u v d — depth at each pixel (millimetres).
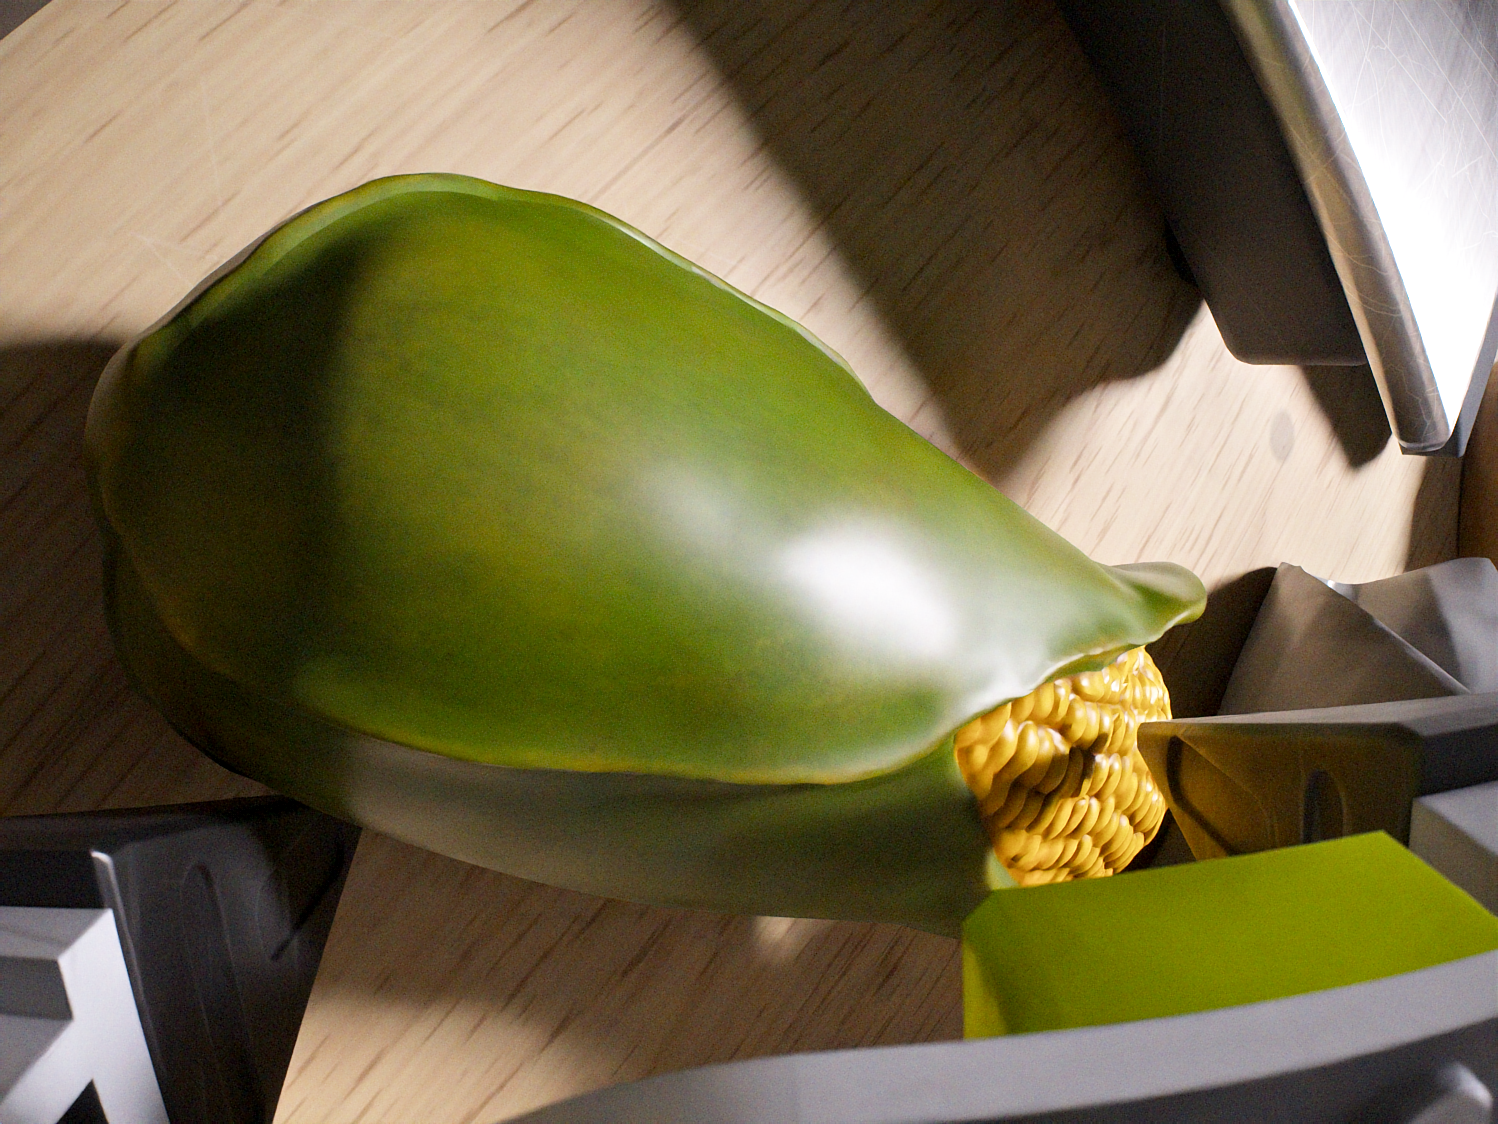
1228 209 197
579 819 101
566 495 89
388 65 138
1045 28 203
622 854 106
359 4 135
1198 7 170
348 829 125
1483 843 63
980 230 196
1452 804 70
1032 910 53
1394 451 294
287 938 106
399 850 148
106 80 119
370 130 138
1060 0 187
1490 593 258
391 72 138
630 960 168
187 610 88
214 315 90
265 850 102
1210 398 238
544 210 106
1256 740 99
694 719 96
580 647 91
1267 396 252
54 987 66
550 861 106
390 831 103
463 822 100
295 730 91
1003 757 118
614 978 167
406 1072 150
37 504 120
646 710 94
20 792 121
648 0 157
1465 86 196
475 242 95
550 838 102
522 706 91
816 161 176
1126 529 224
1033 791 126
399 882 148
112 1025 71
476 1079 156
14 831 77
